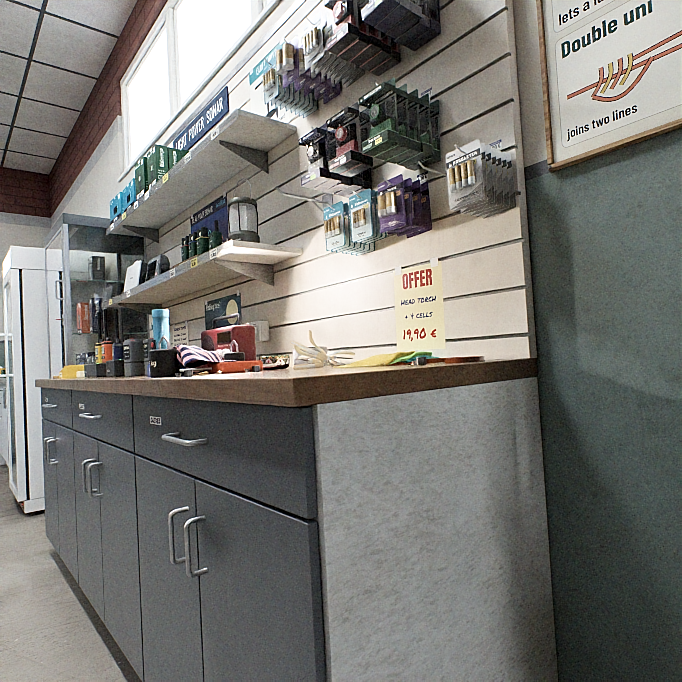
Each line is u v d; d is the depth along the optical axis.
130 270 2.704
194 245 1.926
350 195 1.416
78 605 1.958
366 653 0.712
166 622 1.133
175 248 2.571
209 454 0.927
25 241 5.454
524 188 1.057
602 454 0.949
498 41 1.071
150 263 2.456
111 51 3.526
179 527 1.056
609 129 0.917
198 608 0.985
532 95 1.044
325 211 1.370
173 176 2.014
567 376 0.999
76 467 1.881
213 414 0.909
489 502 0.916
